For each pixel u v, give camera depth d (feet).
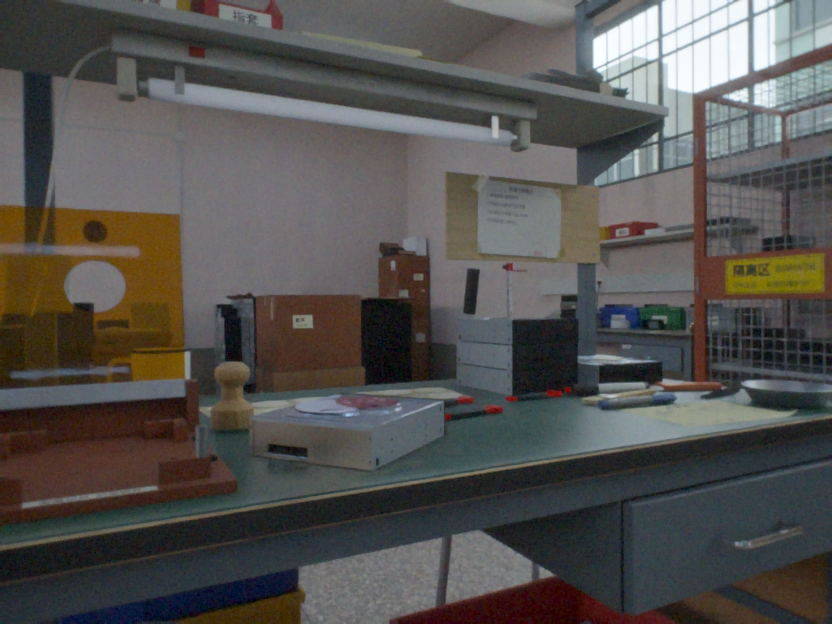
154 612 3.619
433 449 2.109
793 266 8.087
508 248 4.076
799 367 8.783
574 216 4.353
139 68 2.679
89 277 18.997
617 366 3.625
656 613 3.745
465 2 14.267
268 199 21.533
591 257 4.425
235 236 21.016
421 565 6.990
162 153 19.955
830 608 3.014
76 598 1.434
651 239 12.772
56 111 18.592
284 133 21.792
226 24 2.556
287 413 2.079
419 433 2.130
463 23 17.765
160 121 19.927
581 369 3.741
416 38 18.740
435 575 6.729
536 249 4.182
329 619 5.809
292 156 21.925
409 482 1.745
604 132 4.106
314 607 6.042
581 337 4.492
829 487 2.750
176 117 20.149
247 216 21.201
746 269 8.681
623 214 14.037
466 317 4.055
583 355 4.475
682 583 2.314
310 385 11.097
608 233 13.661
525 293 17.342
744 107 9.887
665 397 3.002
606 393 3.326
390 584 6.523
